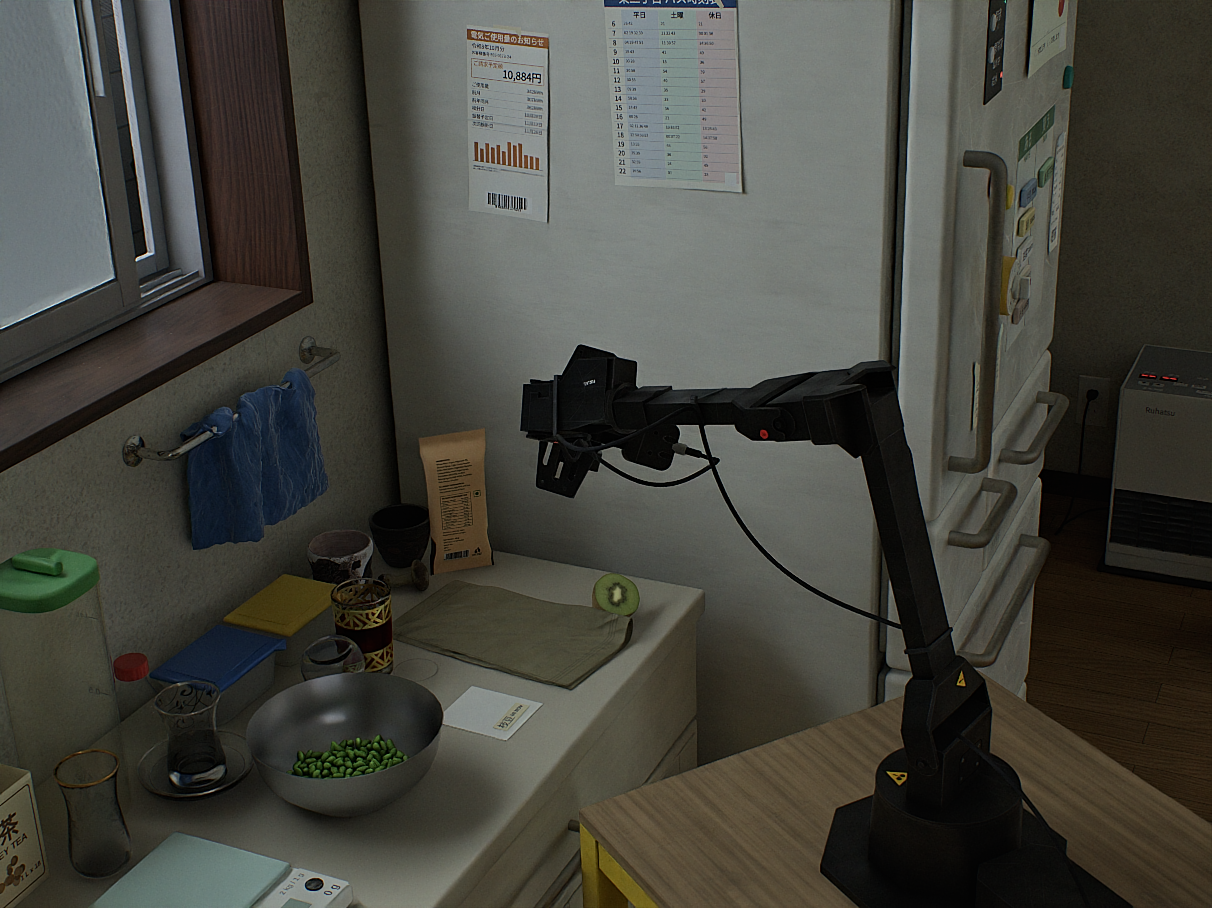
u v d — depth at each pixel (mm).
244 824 1621
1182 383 3691
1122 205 3896
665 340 1968
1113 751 3207
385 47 1980
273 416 1884
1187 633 3590
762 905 1487
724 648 2091
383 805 1614
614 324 1988
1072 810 1597
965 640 2157
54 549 1580
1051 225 2278
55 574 1528
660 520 2061
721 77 1821
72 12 1761
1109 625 3630
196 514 1828
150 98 1942
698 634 2100
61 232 1791
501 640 1912
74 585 1521
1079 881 1353
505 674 1854
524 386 1647
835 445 1926
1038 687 3417
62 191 1784
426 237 2052
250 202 1960
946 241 1790
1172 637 3577
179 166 1960
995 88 1864
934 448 1881
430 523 2035
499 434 2114
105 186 1835
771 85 1802
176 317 1904
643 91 1864
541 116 1926
